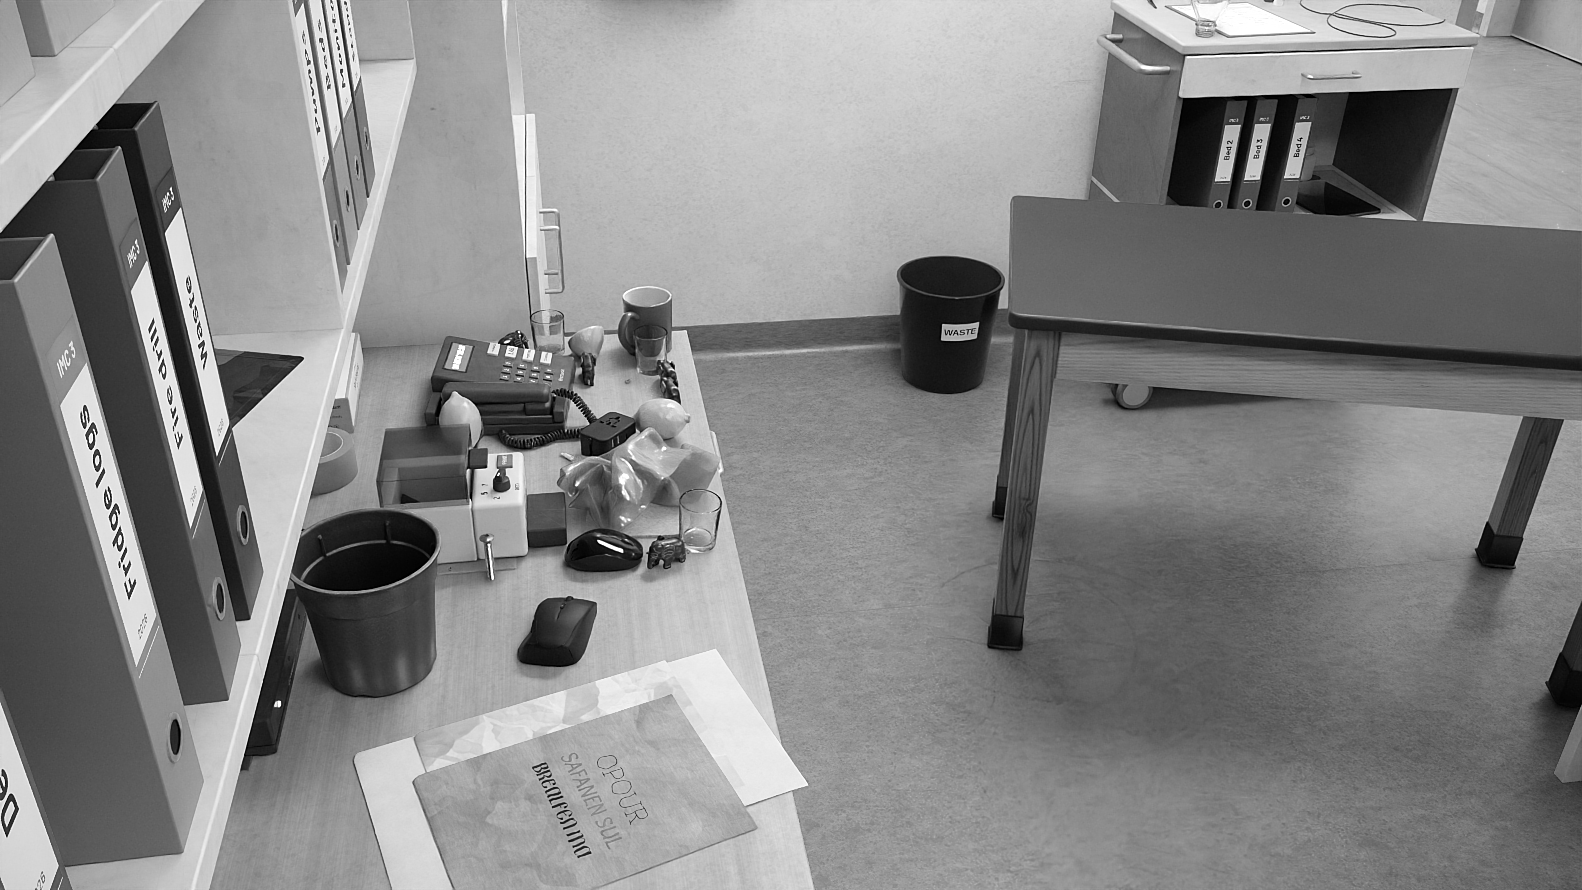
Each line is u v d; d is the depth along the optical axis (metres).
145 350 0.688
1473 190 5.217
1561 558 3.105
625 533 1.779
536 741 1.441
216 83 1.101
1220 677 2.721
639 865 1.301
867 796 2.420
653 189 3.620
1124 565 3.046
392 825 1.340
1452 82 3.284
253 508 0.972
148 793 0.674
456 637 1.595
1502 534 3.021
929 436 3.526
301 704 1.491
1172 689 2.686
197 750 0.762
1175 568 3.040
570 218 3.622
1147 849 2.328
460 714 1.482
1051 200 2.859
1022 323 2.373
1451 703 2.669
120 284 0.662
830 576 2.988
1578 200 5.138
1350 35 3.222
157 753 0.666
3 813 0.494
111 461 0.629
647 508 1.832
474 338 2.306
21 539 0.594
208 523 0.784
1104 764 2.502
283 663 1.476
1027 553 2.656
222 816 0.736
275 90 1.111
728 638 1.602
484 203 2.191
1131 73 3.444
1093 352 2.430
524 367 2.097
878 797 2.419
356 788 1.385
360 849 1.316
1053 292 2.451
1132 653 2.780
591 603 1.610
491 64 2.083
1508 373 2.341
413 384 2.131
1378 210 3.511
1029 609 2.900
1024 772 2.480
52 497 0.586
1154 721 2.605
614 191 3.605
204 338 0.799
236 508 0.845
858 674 2.706
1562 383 2.337
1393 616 2.905
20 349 0.551
